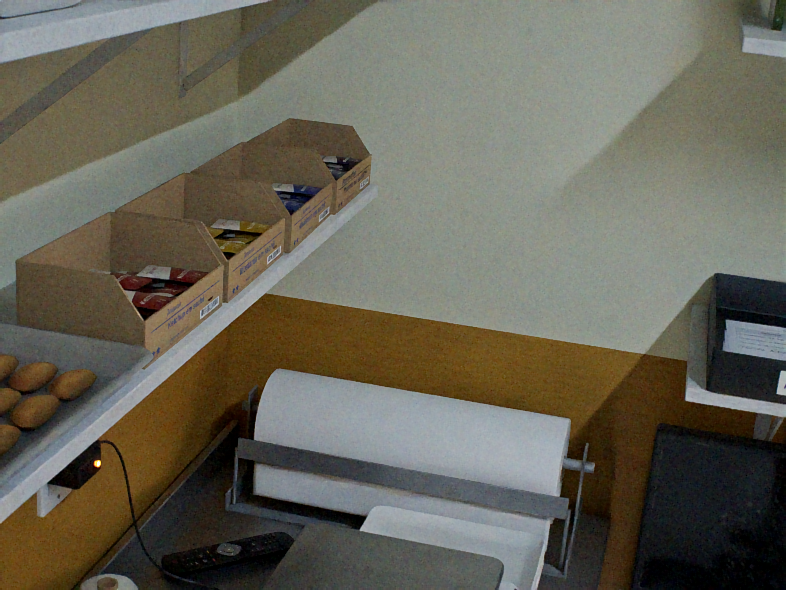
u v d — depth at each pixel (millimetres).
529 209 1849
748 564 1736
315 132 1850
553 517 1794
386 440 1801
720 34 1709
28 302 1141
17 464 882
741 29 1535
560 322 1889
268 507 1888
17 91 1281
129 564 1680
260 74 1890
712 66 1724
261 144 1668
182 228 1288
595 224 1831
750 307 1799
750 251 1787
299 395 1845
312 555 1548
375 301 1954
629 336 1869
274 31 1864
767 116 1726
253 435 1939
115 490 1685
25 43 747
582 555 1826
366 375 1996
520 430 1781
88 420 1023
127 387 1092
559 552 1830
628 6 1728
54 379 1088
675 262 1819
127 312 1119
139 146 1592
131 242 1308
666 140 1770
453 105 1831
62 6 840
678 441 1708
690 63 1730
